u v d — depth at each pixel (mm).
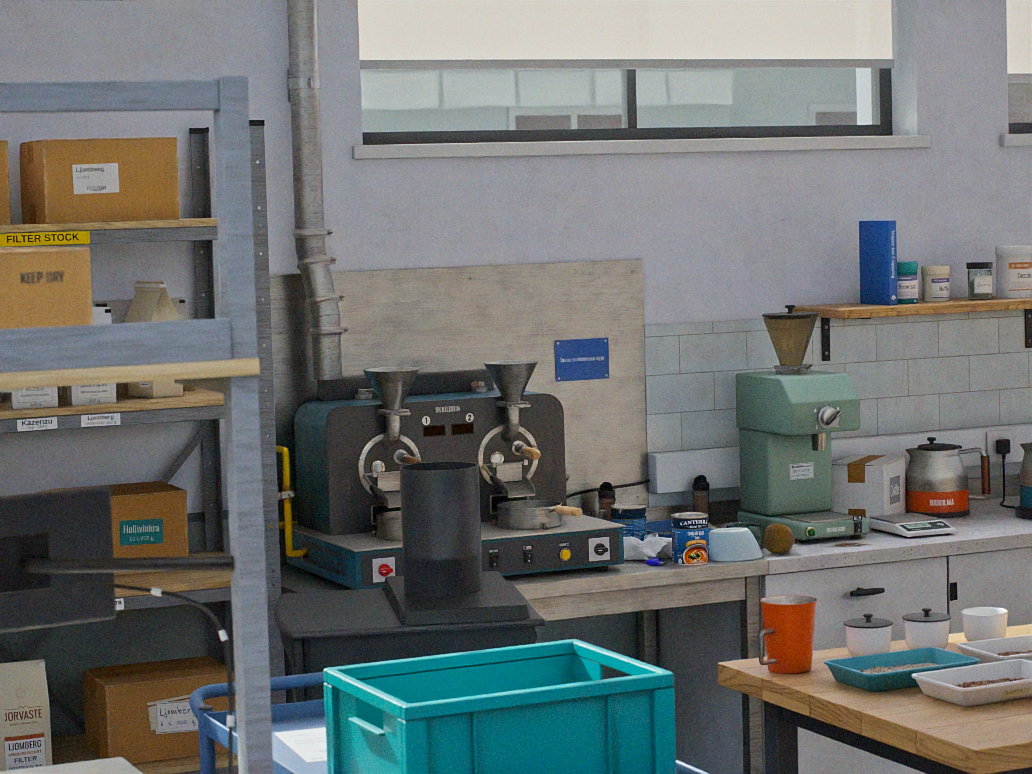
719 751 5870
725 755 5843
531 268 5967
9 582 2932
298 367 5729
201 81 2834
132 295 5557
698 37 6219
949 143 6470
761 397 5950
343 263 5769
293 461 5738
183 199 5594
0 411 4988
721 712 5849
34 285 2808
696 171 6153
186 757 5266
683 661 6017
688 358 6165
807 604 4146
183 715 5258
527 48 6019
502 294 5939
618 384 6088
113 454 5561
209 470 5636
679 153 6130
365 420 5477
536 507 5605
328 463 5445
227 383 2881
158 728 5237
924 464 6222
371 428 5484
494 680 3450
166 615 5637
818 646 5691
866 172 6366
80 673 5559
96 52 5488
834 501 6139
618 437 6097
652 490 6118
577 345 6028
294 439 5735
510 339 5955
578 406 6044
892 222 6168
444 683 3416
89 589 2997
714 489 6220
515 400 5572
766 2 6297
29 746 5064
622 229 6075
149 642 5624
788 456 5970
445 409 5557
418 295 5846
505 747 3156
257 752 2908
